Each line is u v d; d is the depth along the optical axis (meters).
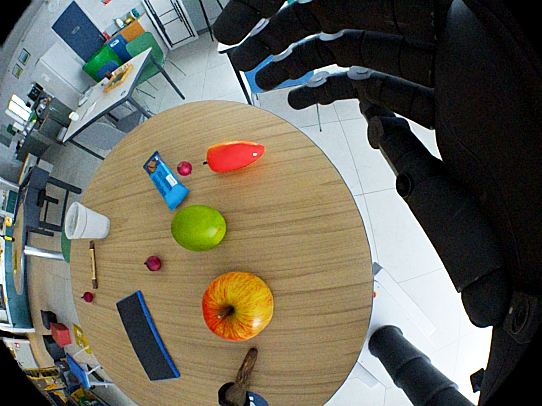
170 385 0.179
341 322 0.178
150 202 0.285
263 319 0.153
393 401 0.656
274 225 0.231
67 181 2.224
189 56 2.331
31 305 1.748
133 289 0.242
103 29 1.791
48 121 2.506
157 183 0.268
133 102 1.149
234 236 0.237
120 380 0.187
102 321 0.234
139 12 1.819
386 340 0.607
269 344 0.185
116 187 0.319
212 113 0.316
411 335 0.653
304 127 1.482
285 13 0.085
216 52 2.183
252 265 0.221
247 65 0.126
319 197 0.230
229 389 0.152
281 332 0.188
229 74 1.924
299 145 0.258
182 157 0.298
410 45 0.062
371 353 0.673
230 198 0.255
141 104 2.189
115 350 0.211
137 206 0.289
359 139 1.350
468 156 0.050
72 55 1.886
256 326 0.146
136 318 0.216
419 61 0.062
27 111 2.311
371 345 0.688
